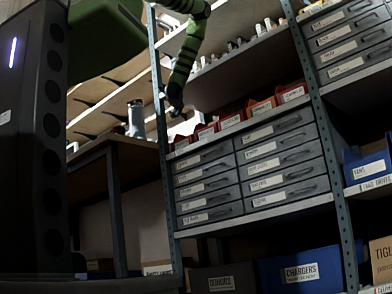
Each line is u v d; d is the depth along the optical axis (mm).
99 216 2702
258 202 1353
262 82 1770
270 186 1330
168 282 835
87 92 2762
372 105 1345
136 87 2230
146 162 2016
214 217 1490
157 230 2239
